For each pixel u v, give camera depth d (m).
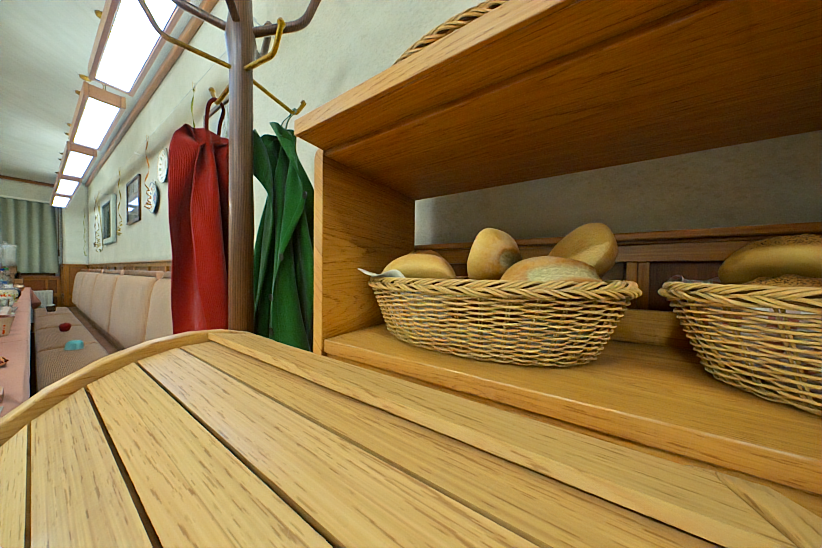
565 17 0.168
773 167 0.331
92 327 2.682
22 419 0.157
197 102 1.453
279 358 0.171
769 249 0.235
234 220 0.521
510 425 0.106
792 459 0.141
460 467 0.087
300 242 0.605
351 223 0.409
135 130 2.303
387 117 0.279
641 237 0.374
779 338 0.179
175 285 0.563
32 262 4.088
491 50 0.193
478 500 0.074
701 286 0.217
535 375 0.245
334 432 0.107
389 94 0.243
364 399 0.126
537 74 0.209
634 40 0.177
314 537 0.069
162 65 1.706
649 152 0.339
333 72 0.804
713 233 0.335
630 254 0.394
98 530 0.084
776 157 0.329
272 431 0.109
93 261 3.952
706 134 0.294
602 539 0.064
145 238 2.145
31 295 3.865
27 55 1.671
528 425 0.110
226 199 0.646
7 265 3.228
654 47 0.182
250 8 0.533
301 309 0.645
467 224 0.563
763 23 0.164
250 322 0.543
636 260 0.391
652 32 0.171
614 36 0.181
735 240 0.332
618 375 0.247
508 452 0.088
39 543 0.087
